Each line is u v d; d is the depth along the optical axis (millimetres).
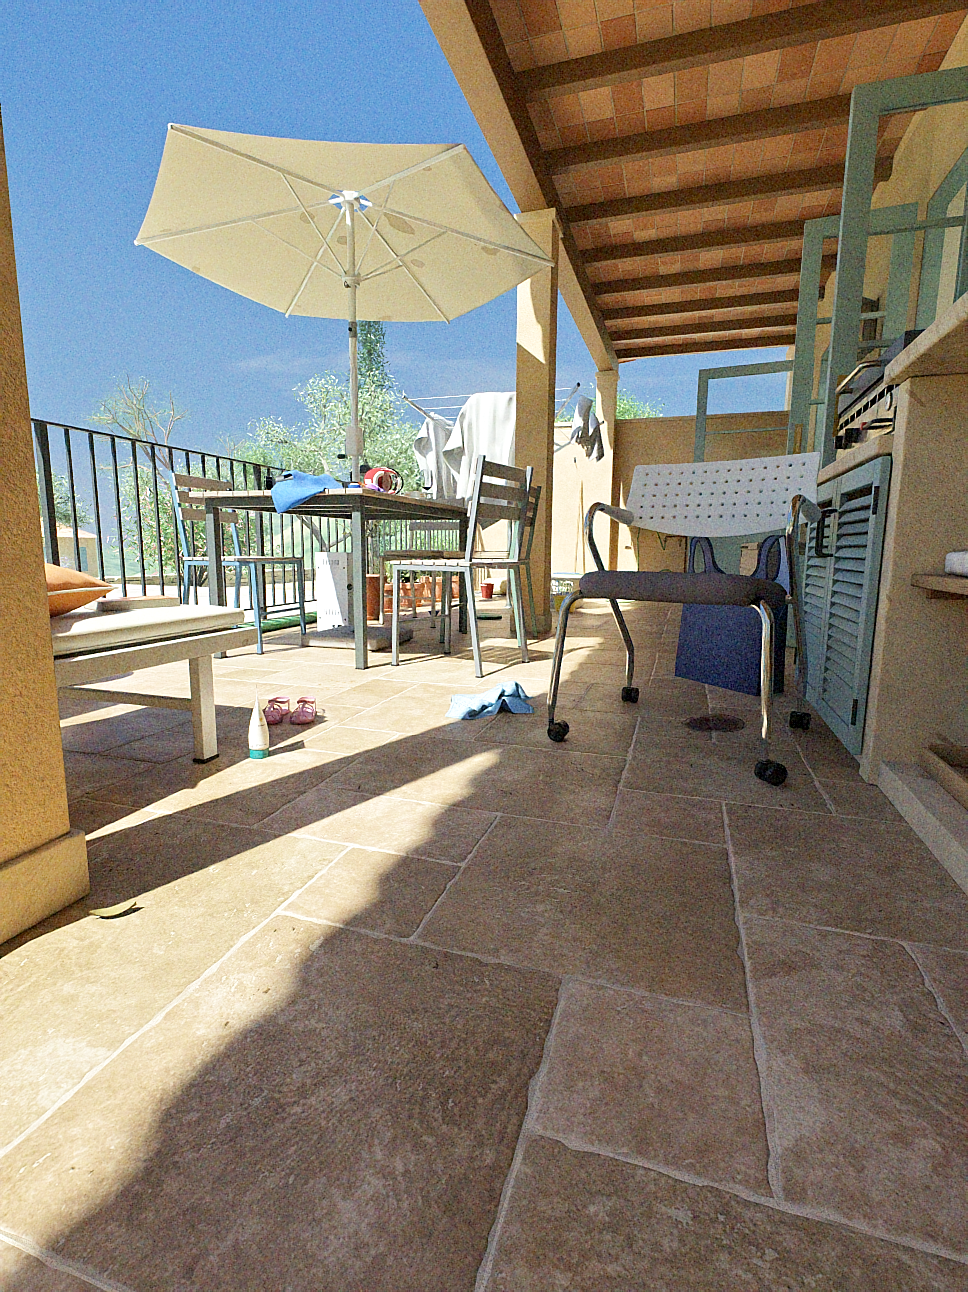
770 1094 585
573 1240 459
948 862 990
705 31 2610
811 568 2029
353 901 897
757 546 3432
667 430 6703
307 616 4095
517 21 2582
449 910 877
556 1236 462
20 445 790
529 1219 474
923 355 1108
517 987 724
